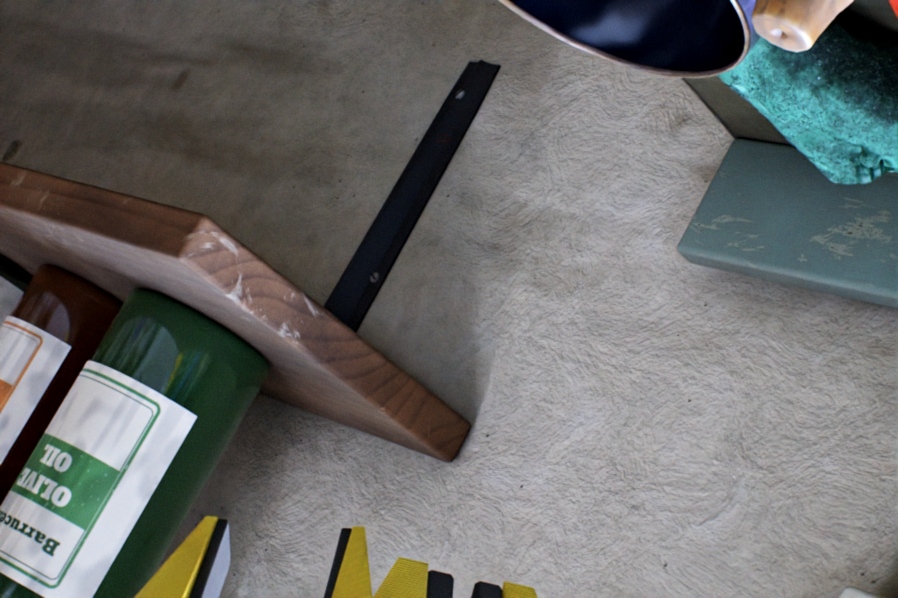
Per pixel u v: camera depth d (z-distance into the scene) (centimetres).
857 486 76.6
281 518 96.5
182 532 100.7
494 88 103.5
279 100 115.6
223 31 123.6
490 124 102.2
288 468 98.1
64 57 134.8
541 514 86.0
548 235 95.0
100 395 86.9
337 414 94.5
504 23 105.9
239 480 100.0
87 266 92.8
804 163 83.7
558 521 85.2
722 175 86.3
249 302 81.5
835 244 80.3
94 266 91.7
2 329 97.0
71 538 85.0
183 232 79.5
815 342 81.5
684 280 87.9
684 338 86.1
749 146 86.2
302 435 98.8
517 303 93.9
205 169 116.7
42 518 85.3
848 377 79.5
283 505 96.9
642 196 92.4
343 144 109.4
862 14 70.8
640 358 87.2
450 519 89.3
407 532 90.6
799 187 83.1
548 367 90.4
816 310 82.3
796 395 80.7
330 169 108.9
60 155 128.3
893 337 79.2
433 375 95.0
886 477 75.9
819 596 75.1
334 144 109.9
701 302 86.6
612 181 94.2
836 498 76.9
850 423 78.3
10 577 84.7
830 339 81.1
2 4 145.0
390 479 93.1
